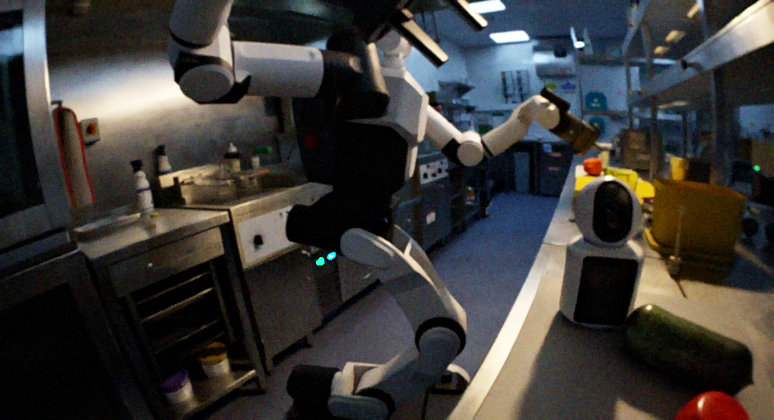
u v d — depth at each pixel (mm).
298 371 1171
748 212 531
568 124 788
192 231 1171
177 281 1300
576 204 294
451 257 2889
